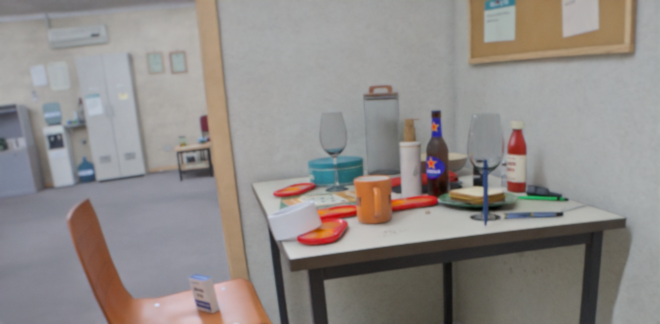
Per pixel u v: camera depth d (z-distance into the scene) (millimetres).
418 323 2340
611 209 1313
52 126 7567
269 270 2039
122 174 8041
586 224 1189
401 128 2010
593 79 1275
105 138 7759
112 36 7684
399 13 1847
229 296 1635
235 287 1690
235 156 1846
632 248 1266
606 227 1211
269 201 1526
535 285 1727
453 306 2368
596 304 1329
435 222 1210
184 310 1572
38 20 7231
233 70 1738
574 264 1506
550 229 1162
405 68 1930
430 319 2352
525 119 1602
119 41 7747
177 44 8067
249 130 1830
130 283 3279
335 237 1079
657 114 1104
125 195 6569
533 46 1464
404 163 1437
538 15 1409
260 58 1753
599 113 1282
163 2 7636
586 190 1393
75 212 1299
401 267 1123
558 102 1430
